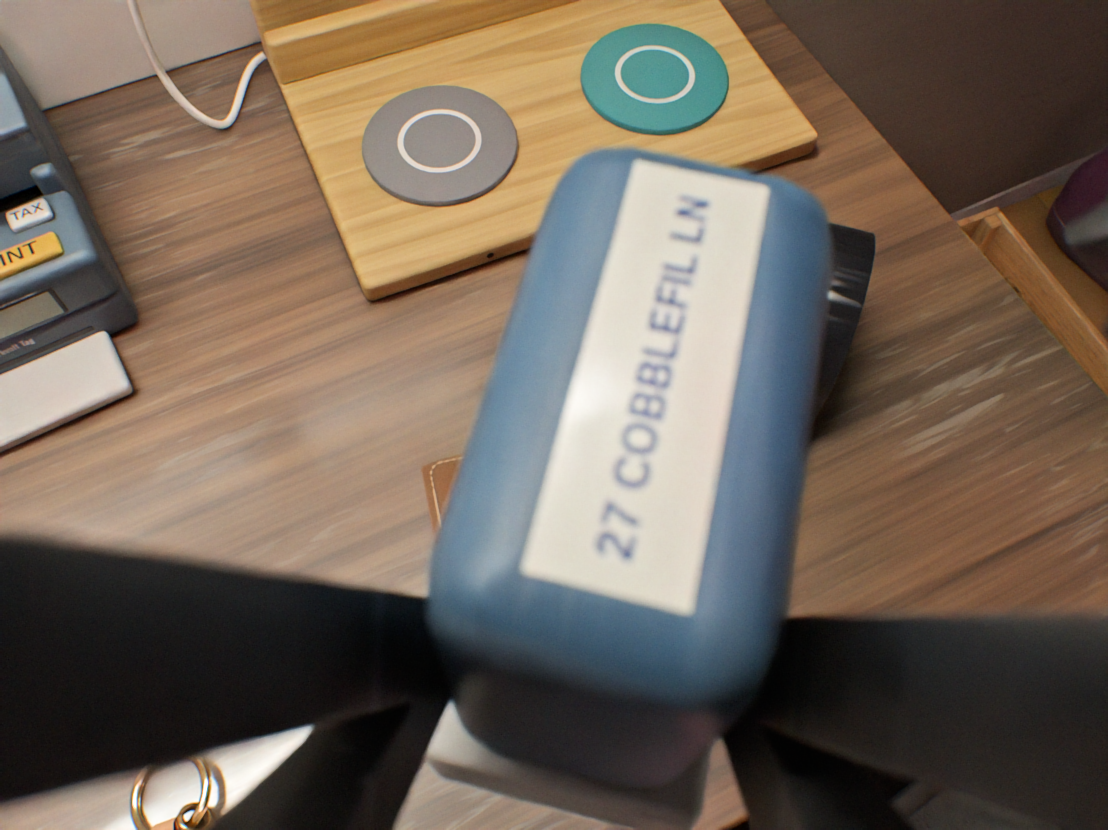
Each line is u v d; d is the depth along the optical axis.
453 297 0.498
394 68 0.550
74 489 0.446
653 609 0.066
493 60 0.554
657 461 0.071
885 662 0.059
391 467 0.453
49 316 0.446
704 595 0.066
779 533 0.071
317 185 0.532
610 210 0.083
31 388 0.458
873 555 0.436
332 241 0.514
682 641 0.065
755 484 0.071
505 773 0.104
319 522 0.440
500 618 0.066
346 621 0.065
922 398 0.474
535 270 0.082
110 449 0.455
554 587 0.067
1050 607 0.426
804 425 0.076
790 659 0.077
